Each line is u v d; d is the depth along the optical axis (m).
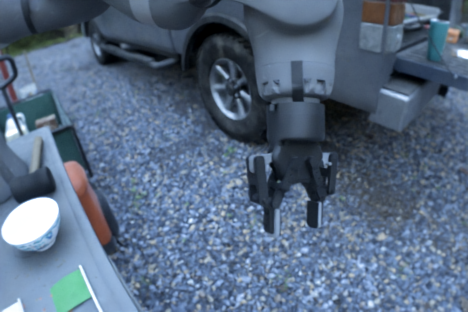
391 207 1.475
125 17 2.827
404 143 2.001
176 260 1.273
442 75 1.022
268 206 0.335
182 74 3.666
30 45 13.697
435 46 0.984
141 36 2.708
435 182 1.610
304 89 0.316
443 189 1.548
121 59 4.712
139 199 1.645
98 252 0.449
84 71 4.295
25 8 0.395
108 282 0.398
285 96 0.333
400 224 1.364
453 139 2.017
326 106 2.608
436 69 1.033
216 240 1.373
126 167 1.927
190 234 1.407
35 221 0.479
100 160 2.027
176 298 1.101
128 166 1.949
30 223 0.471
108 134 2.354
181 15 0.349
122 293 0.383
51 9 0.419
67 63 5.017
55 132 1.266
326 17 0.280
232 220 1.487
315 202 0.375
